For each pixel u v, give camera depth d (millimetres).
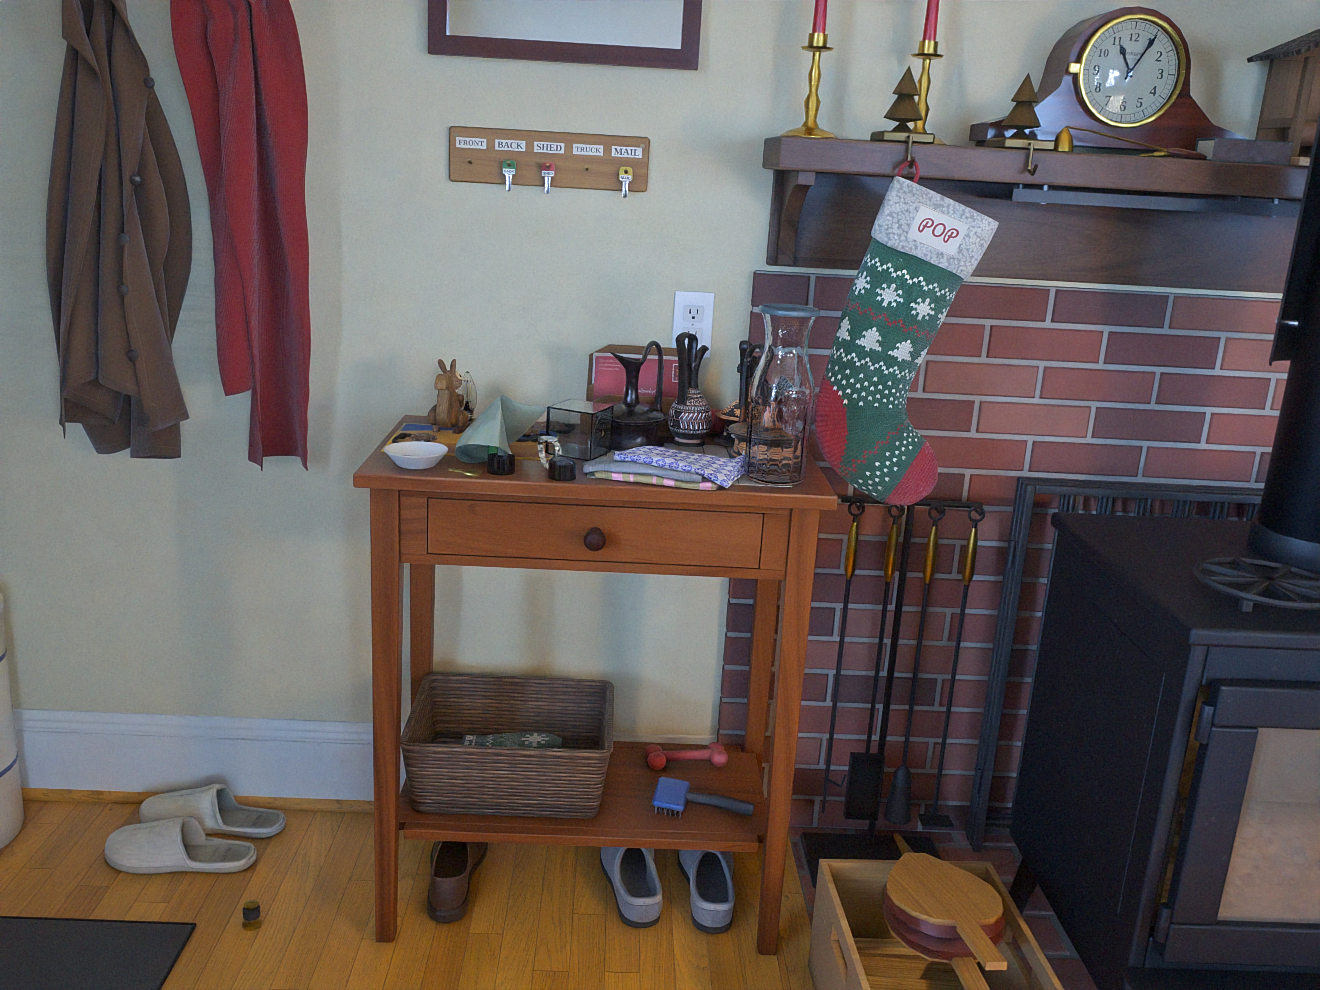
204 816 2149
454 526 1707
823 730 2236
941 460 2091
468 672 2217
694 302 2025
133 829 2072
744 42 1913
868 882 1853
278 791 2261
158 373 1901
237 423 2073
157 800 2163
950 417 2069
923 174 1765
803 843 2225
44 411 2060
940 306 1784
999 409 2065
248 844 2104
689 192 1978
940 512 1980
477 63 1914
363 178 1961
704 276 2018
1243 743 1427
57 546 2130
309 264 1998
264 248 1952
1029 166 1756
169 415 1939
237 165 1832
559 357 2052
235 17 1800
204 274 1999
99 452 2029
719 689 2238
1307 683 1426
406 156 1952
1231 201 1804
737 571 1737
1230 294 2046
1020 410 2066
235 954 1850
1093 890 1667
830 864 1839
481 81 1921
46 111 1920
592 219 1987
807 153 1753
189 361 2041
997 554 2143
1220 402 2072
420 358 2048
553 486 1667
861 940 1857
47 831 2144
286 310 1989
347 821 2231
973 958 1622
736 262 2013
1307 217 1652
